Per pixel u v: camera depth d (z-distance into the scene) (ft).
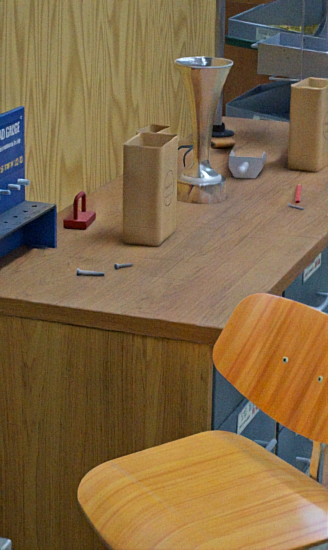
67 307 9.717
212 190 12.095
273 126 14.886
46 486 10.168
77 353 9.803
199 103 11.955
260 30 18.276
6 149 10.517
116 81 12.710
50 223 10.854
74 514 10.153
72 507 10.143
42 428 10.052
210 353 9.499
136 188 10.891
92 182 12.490
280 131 14.678
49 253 10.776
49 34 11.359
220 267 10.540
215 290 10.063
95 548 10.170
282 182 12.810
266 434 10.943
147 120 13.502
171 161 11.051
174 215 11.277
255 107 19.051
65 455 10.049
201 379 9.547
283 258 10.767
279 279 10.324
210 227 11.479
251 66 23.850
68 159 11.974
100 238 11.151
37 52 11.202
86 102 12.170
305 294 11.512
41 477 10.162
